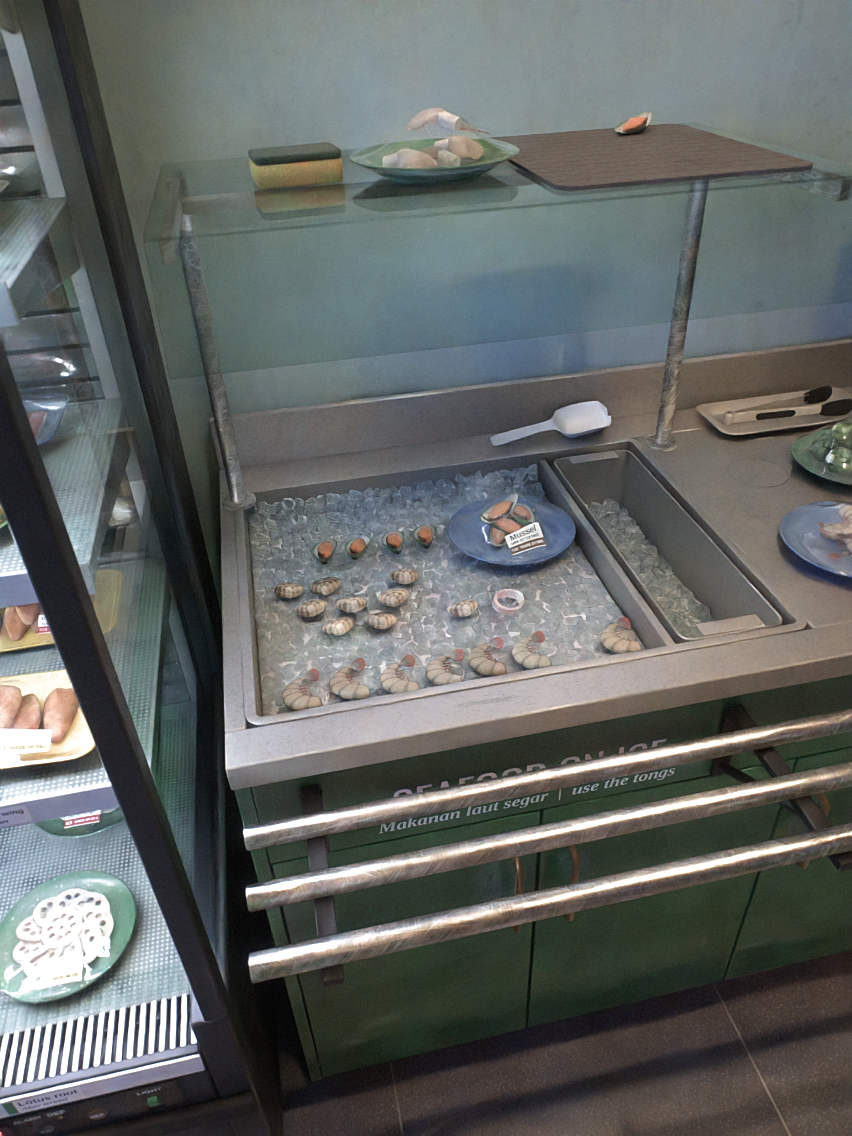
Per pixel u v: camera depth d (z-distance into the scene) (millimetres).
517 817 1026
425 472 1346
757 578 1070
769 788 856
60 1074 953
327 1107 1366
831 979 1505
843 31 1221
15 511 538
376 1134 1331
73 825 1249
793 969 1523
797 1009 1464
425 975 1194
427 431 1405
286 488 1310
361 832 979
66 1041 995
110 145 1066
